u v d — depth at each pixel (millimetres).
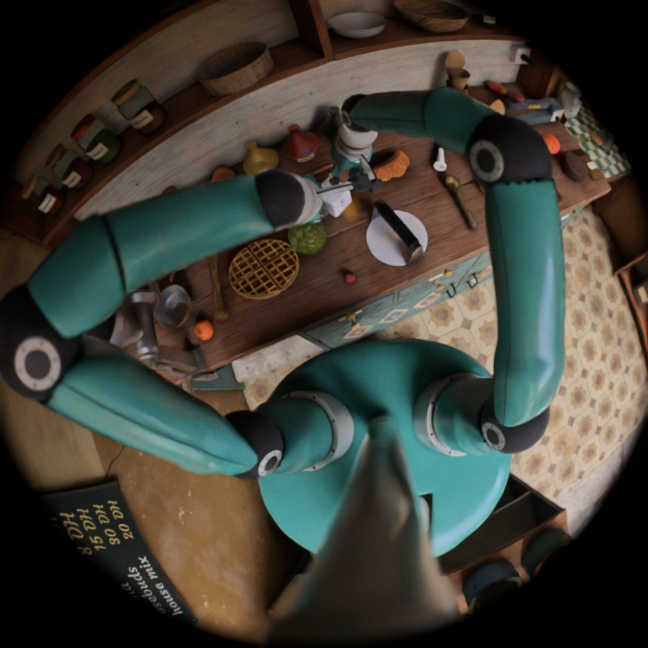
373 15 458
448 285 1122
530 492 875
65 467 432
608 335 1228
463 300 1484
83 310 169
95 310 178
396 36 475
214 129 736
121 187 756
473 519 462
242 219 269
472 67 721
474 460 493
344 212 788
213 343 780
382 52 635
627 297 1225
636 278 1141
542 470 1173
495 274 281
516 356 281
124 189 770
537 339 257
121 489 553
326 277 758
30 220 526
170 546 586
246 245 824
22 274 494
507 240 245
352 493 148
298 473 554
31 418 400
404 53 647
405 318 1428
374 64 677
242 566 791
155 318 838
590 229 1378
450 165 762
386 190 780
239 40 489
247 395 1598
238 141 818
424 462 514
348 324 1067
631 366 1130
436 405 481
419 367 560
